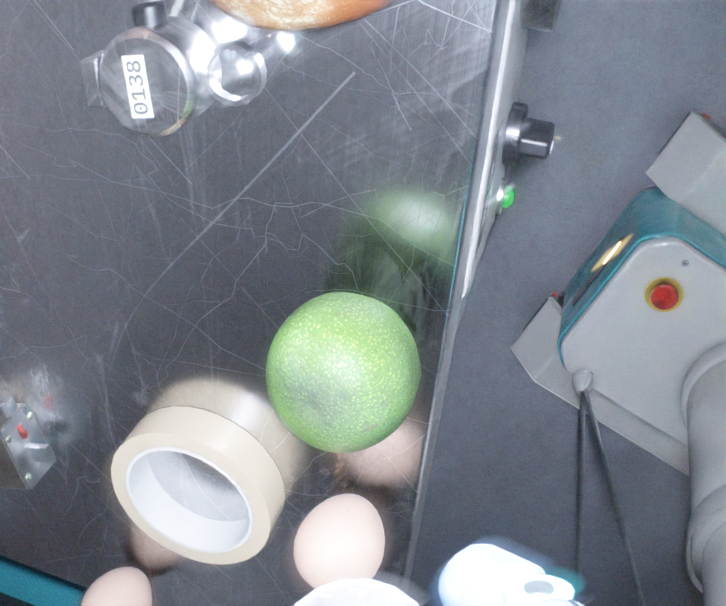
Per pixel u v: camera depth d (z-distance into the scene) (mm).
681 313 1014
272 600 520
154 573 540
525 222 1274
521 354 1265
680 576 1533
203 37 342
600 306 1039
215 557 476
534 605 148
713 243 1015
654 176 1085
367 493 451
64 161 399
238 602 531
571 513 1524
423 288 381
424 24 323
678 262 983
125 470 460
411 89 338
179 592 543
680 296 1001
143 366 450
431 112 340
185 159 381
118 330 442
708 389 975
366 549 410
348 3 285
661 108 1134
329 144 359
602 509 1501
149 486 485
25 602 737
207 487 483
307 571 410
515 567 160
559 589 154
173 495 495
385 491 447
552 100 1172
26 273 441
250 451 446
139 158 387
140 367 451
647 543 1514
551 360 1223
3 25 371
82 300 439
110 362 455
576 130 1183
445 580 167
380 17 326
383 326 335
